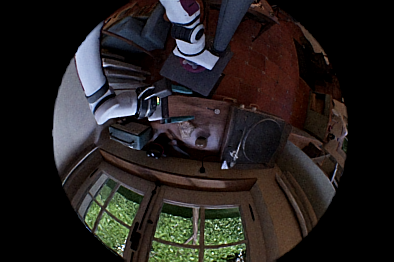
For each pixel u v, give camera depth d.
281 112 1.239
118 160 0.500
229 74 1.100
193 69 0.413
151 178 0.530
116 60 0.498
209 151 0.652
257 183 0.510
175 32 0.146
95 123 0.486
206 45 0.251
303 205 0.162
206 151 0.652
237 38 0.837
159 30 0.531
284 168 0.563
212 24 0.747
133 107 0.140
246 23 0.642
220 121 0.568
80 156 0.264
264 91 1.144
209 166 0.663
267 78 1.055
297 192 0.275
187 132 0.567
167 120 0.221
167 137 0.622
